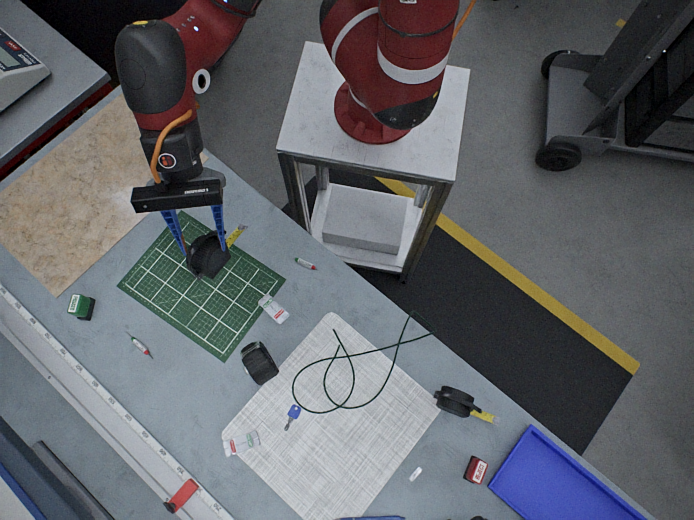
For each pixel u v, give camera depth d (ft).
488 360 6.345
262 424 3.274
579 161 6.905
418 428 3.290
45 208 3.727
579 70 7.382
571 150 6.719
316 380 3.374
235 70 7.731
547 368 6.330
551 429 6.092
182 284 3.564
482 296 6.616
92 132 3.946
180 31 2.175
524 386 6.253
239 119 7.447
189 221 3.722
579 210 7.095
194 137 2.331
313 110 3.971
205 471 3.179
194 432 3.253
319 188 6.530
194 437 3.243
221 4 2.290
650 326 6.573
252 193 3.818
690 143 6.678
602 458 6.029
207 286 3.563
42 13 5.547
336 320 3.510
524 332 6.475
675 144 6.752
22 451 1.555
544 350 6.403
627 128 6.988
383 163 3.831
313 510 3.117
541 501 3.157
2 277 3.558
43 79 4.094
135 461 3.116
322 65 4.114
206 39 2.310
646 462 6.027
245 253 3.651
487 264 6.766
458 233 6.903
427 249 6.815
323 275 3.620
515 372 6.306
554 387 6.258
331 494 3.149
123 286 3.549
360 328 3.501
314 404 3.323
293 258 3.656
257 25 8.024
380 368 3.410
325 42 2.882
